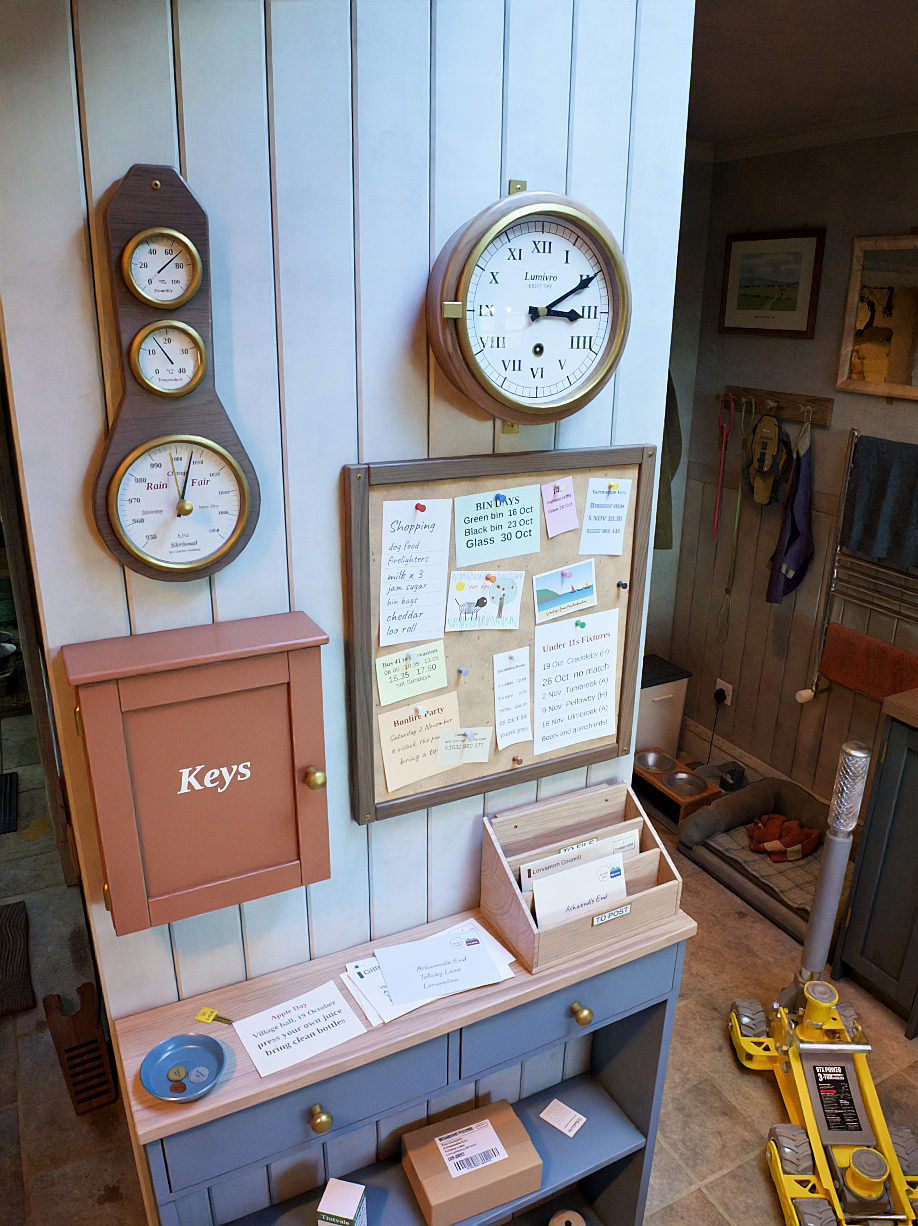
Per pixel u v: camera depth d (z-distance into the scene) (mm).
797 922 2584
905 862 2187
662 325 1208
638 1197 1555
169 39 833
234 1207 1343
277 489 1026
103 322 886
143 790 970
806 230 2793
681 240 3166
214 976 1192
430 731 1217
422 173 990
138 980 1138
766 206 2948
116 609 981
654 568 3587
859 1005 2348
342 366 1017
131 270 851
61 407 892
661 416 1256
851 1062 1951
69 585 949
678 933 1328
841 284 2732
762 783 3119
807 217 2805
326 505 1061
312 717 1034
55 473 908
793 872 2815
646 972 1338
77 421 903
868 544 2652
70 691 984
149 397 904
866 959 2333
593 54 1040
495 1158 1392
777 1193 1823
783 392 2990
